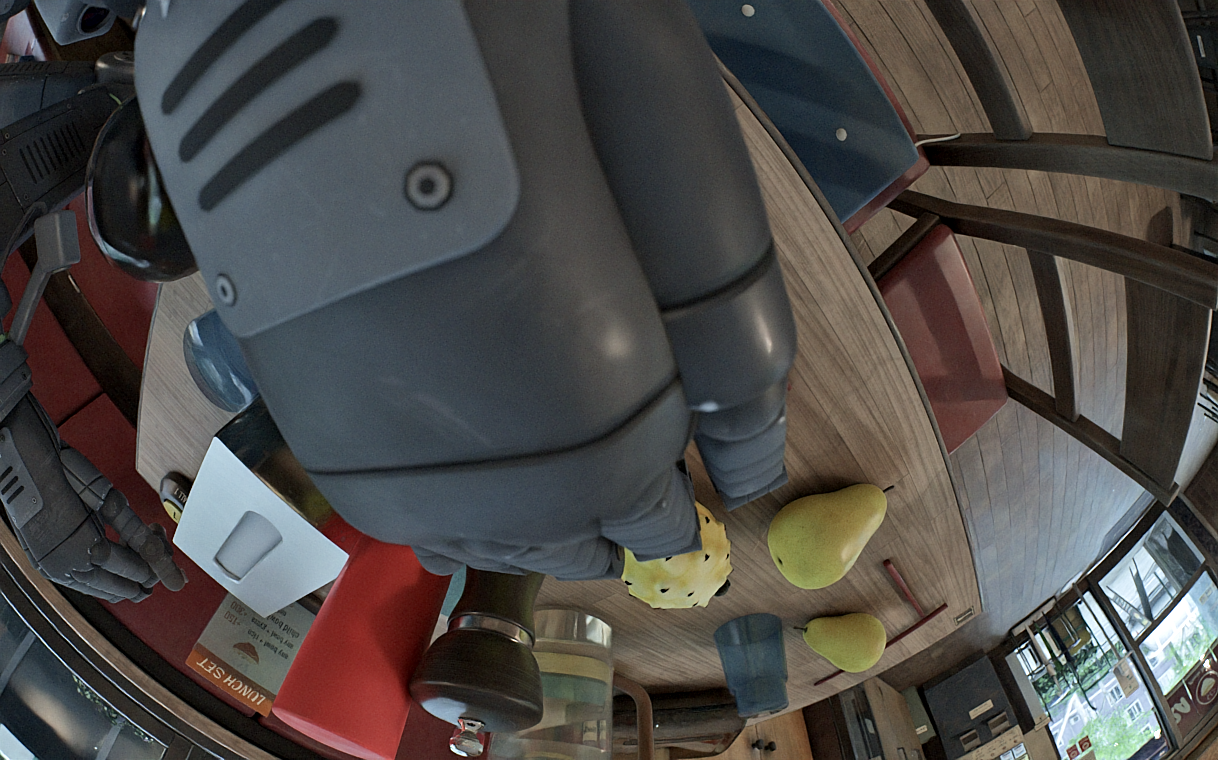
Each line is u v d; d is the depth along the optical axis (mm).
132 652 358
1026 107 607
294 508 221
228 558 278
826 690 474
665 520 52
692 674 421
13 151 63
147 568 124
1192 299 102
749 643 383
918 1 557
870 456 261
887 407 242
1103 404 979
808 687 461
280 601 288
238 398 270
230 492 222
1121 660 855
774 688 454
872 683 1650
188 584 520
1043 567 1517
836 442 256
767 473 57
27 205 81
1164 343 155
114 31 483
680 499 56
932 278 441
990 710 1565
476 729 128
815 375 235
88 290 527
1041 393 448
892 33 612
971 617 397
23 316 78
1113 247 183
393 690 130
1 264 63
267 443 229
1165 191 526
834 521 231
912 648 424
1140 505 1331
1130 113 102
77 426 459
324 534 229
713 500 282
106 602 356
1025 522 1292
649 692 451
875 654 300
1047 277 305
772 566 317
